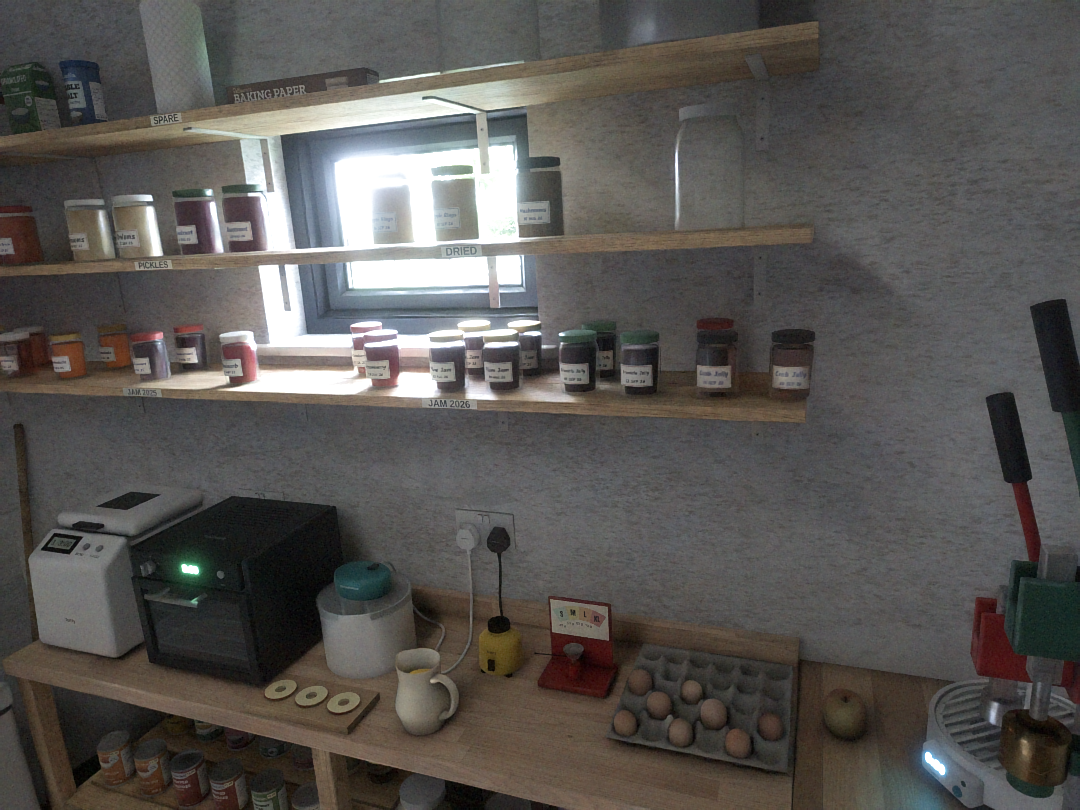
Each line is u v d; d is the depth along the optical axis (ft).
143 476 6.730
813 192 4.195
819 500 4.624
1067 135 3.722
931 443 4.311
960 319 4.097
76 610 5.363
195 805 5.702
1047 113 3.728
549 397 4.218
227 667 4.993
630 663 4.987
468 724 4.476
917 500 4.419
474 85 3.854
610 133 4.507
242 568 4.747
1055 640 2.292
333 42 4.997
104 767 5.917
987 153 3.859
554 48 4.497
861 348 4.315
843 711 4.116
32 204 6.359
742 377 4.429
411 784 4.955
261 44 5.192
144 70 5.597
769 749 4.028
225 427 6.226
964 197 3.945
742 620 5.013
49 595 5.444
